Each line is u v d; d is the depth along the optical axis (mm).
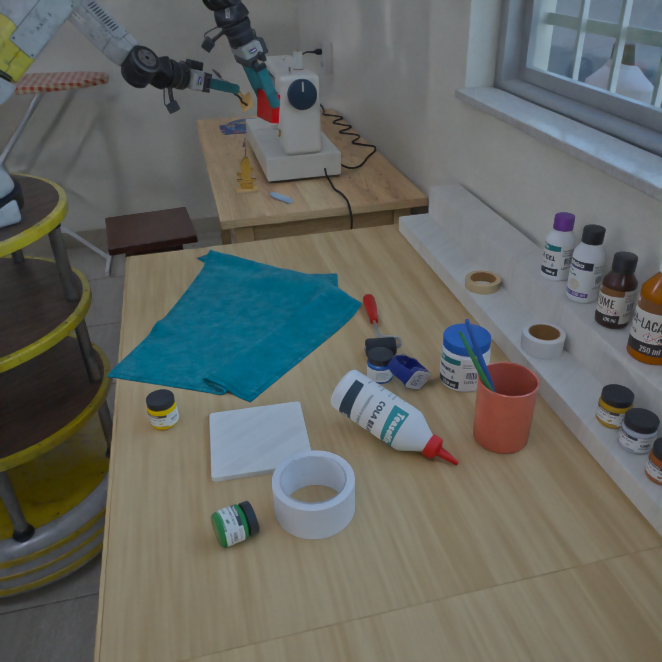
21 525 1453
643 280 946
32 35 1142
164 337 1140
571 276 999
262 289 1283
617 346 901
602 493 800
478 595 682
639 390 855
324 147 1884
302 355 1079
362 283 1301
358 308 1206
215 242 3379
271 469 842
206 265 1386
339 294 1237
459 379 971
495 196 1365
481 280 1221
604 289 921
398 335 1129
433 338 1117
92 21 1454
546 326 1022
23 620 1515
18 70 1158
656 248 909
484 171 1398
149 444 902
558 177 1123
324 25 2604
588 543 736
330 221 1731
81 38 2902
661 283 812
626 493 793
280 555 734
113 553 743
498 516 773
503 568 710
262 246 1472
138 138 3178
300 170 1843
